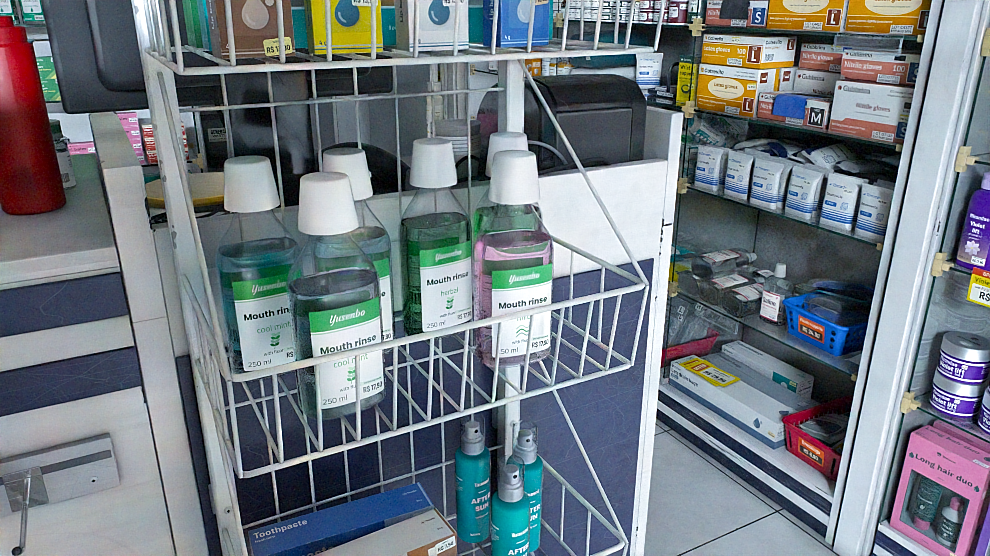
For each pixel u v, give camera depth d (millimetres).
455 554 711
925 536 1525
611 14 2148
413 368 790
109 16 660
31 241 626
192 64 711
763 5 1660
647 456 1029
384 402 786
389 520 723
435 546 694
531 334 557
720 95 1810
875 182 1541
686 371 2093
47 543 664
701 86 1859
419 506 738
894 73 1432
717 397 2002
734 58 1757
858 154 1834
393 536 698
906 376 1477
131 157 634
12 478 621
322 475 777
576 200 829
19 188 689
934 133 1324
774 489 1836
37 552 662
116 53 675
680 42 2303
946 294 1452
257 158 565
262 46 444
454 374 819
